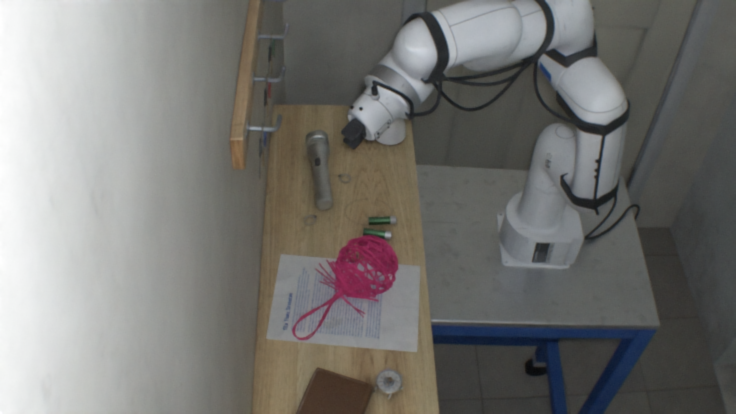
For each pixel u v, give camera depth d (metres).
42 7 0.268
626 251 1.440
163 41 0.492
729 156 2.137
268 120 1.459
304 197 1.394
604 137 1.037
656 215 2.508
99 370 0.350
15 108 0.248
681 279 2.412
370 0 1.852
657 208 2.480
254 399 1.125
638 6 1.876
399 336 1.211
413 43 0.931
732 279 2.108
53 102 0.287
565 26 1.003
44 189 0.279
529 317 1.332
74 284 0.316
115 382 0.378
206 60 0.679
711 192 2.253
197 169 0.642
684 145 2.258
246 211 1.061
